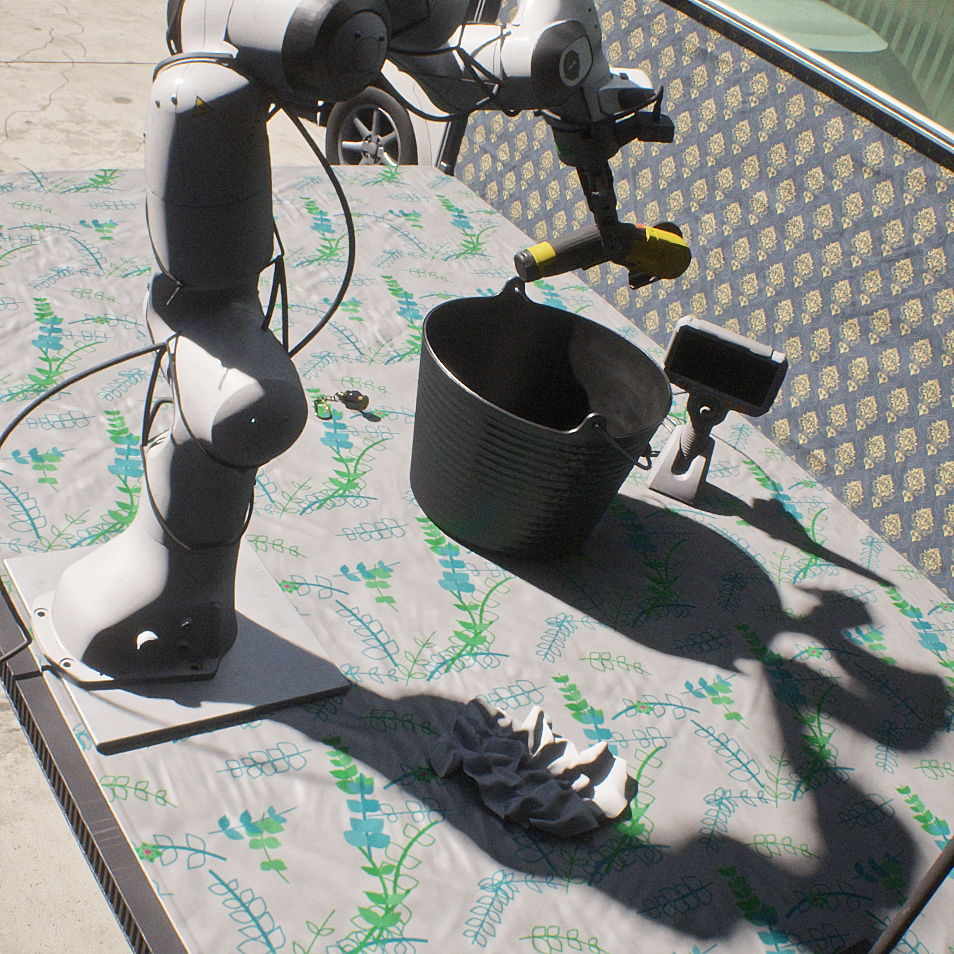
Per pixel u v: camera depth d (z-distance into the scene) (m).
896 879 1.423
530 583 1.704
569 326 1.860
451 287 2.349
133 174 2.411
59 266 2.062
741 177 2.162
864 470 2.039
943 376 1.897
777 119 2.082
